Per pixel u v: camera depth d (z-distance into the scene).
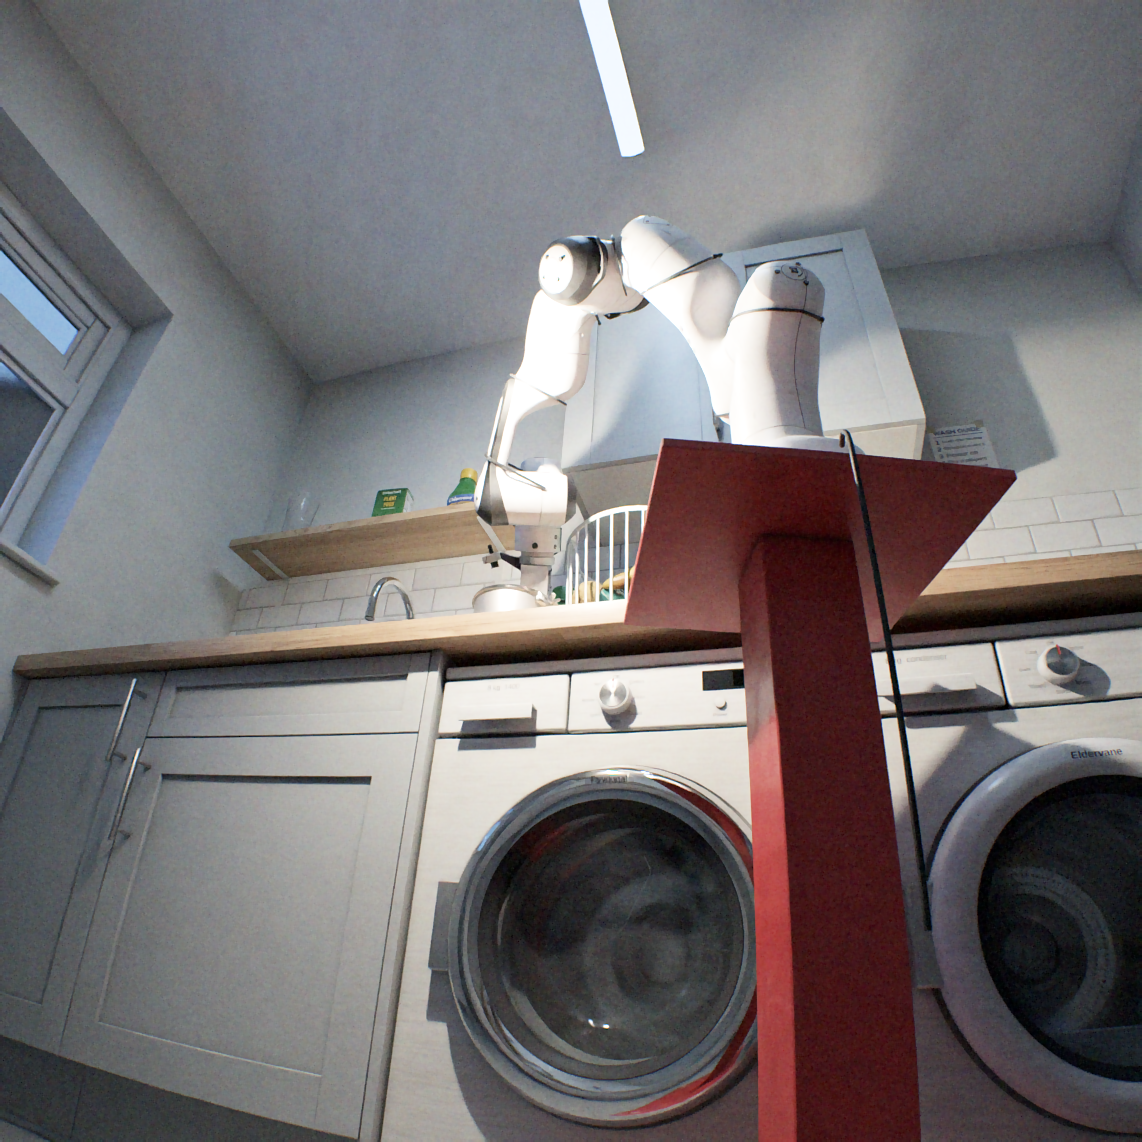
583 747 1.056
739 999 0.786
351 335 2.557
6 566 1.511
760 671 0.701
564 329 1.163
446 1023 0.911
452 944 0.920
